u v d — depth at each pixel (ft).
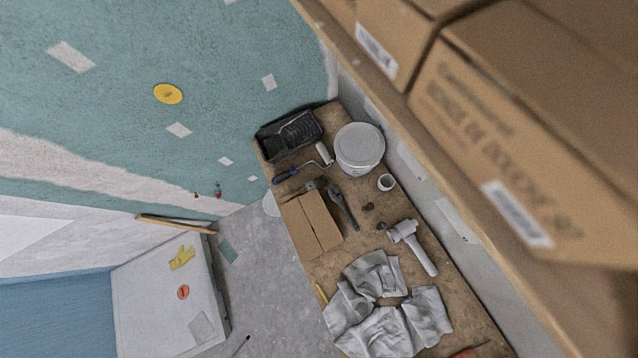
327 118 2.787
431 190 1.780
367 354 1.716
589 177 0.309
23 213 2.039
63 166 1.827
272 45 1.815
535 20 0.405
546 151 0.351
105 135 1.781
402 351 1.761
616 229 0.302
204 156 2.719
